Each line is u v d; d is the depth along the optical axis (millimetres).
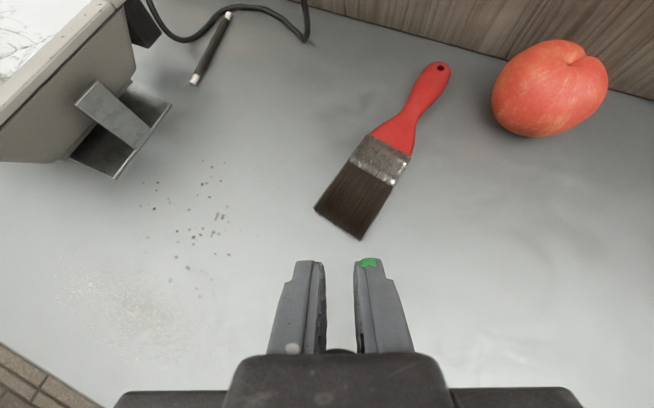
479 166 275
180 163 286
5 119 191
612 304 227
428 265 242
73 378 219
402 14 323
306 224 259
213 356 222
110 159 286
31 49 293
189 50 343
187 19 363
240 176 279
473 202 262
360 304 88
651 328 220
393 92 311
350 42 340
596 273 236
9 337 231
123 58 263
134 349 225
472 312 228
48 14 282
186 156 289
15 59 289
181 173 282
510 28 290
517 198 262
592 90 220
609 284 232
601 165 272
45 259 254
